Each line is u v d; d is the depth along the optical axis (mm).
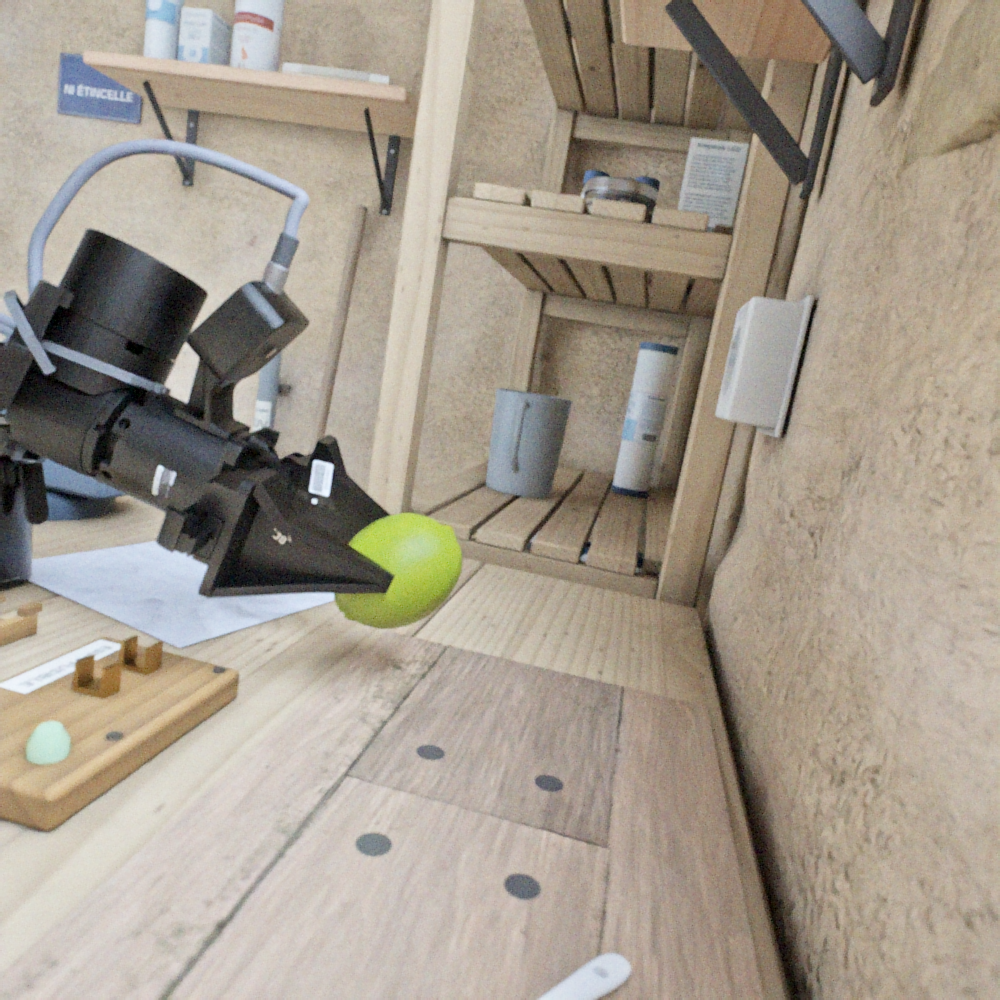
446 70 687
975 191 276
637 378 1176
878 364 353
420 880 260
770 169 649
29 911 220
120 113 1523
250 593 338
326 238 1502
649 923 259
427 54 688
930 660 212
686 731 415
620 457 1201
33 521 437
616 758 371
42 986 195
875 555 282
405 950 228
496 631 527
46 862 240
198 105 1447
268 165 1503
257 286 340
